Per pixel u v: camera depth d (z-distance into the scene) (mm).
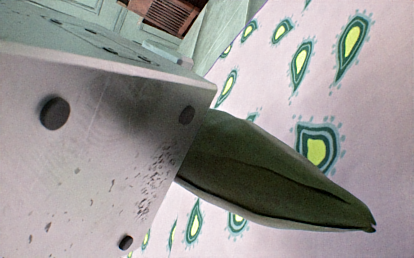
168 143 107
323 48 185
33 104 53
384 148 117
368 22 152
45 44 54
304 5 227
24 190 60
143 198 111
